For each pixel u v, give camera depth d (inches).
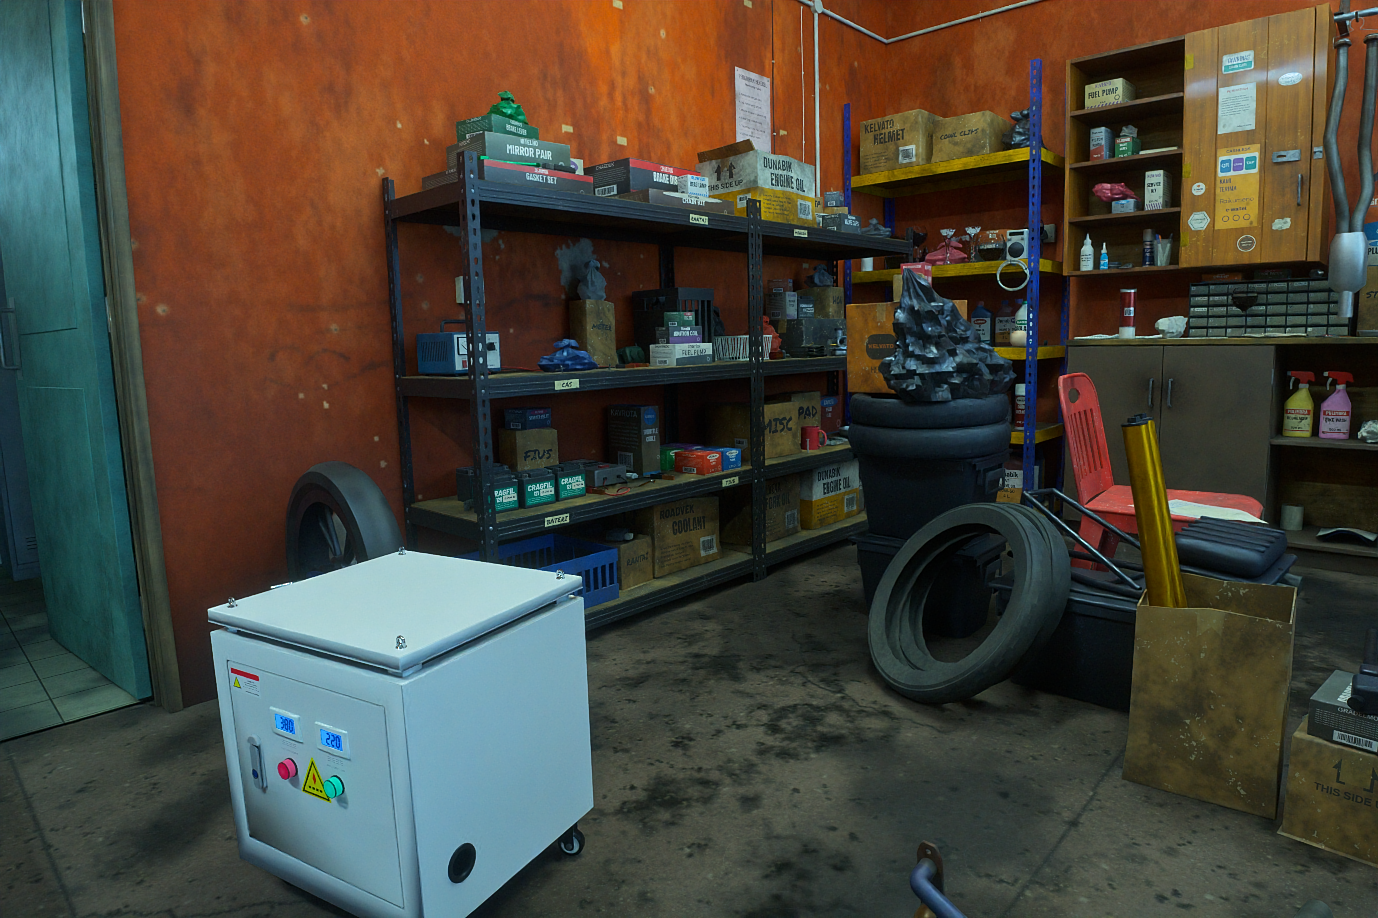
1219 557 69.31
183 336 81.25
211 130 81.58
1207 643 60.82
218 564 85.24
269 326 87.39
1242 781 60.17
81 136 77.30
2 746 75.00
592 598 102.04
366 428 96.36
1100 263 142.13
